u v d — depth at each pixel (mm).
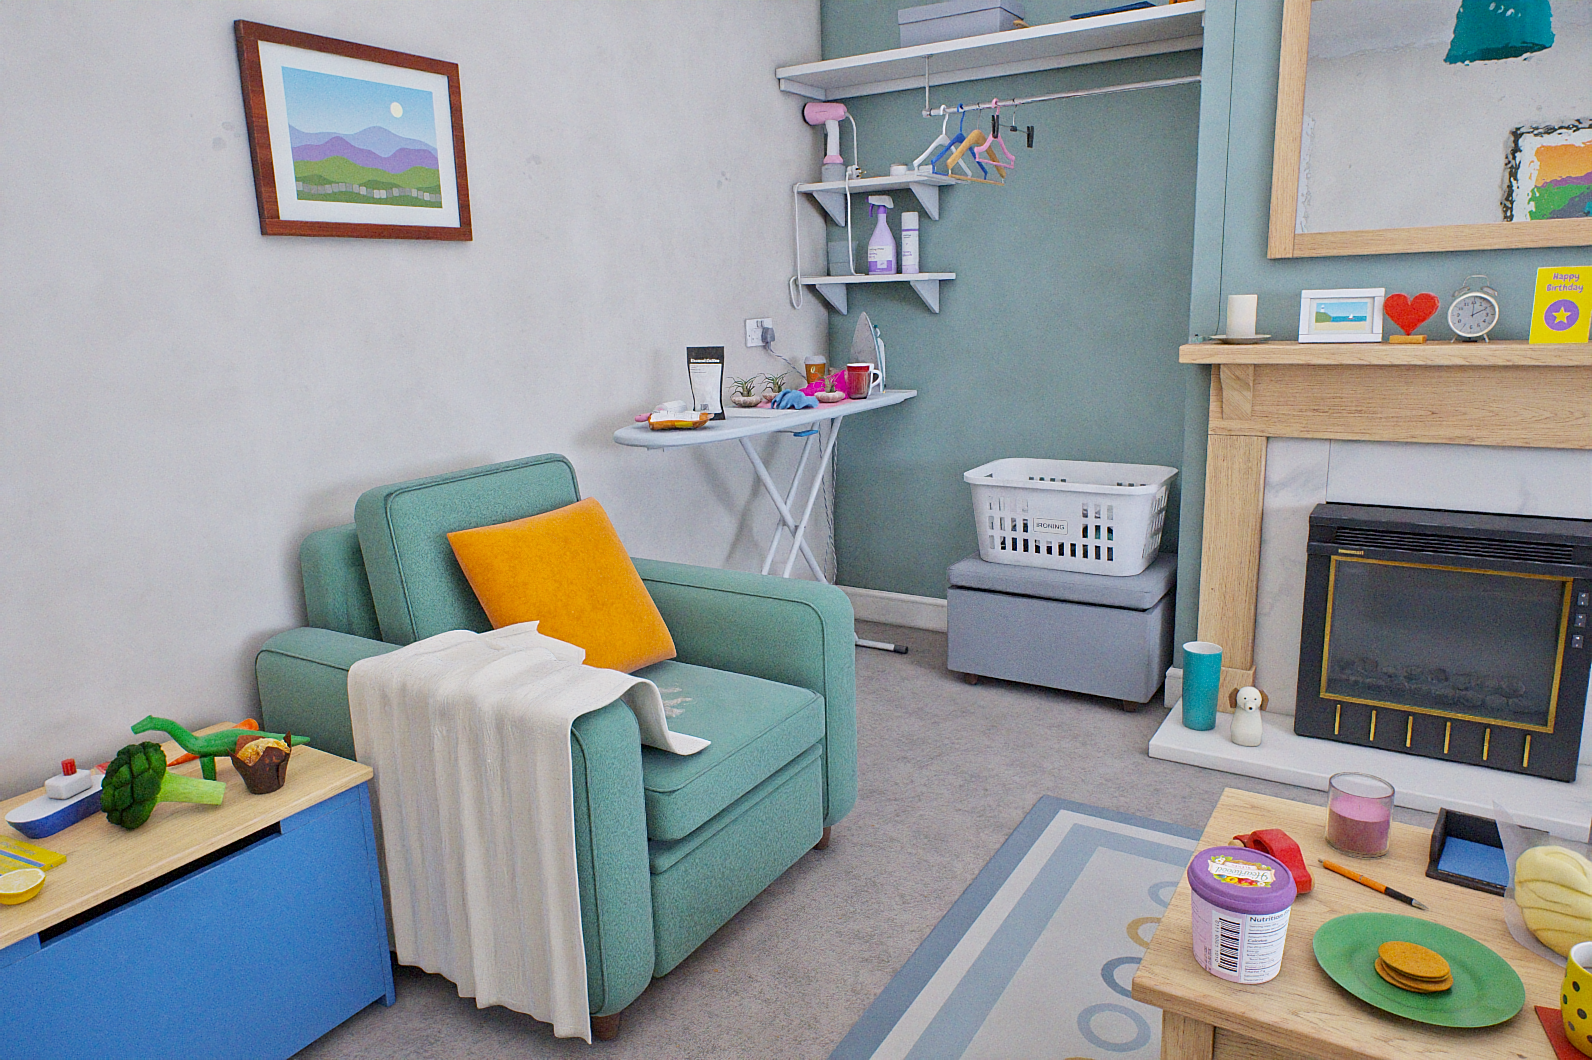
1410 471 2646
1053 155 3319
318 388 2166
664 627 2274
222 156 1962
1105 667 3055
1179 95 3096
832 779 2276
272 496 2103
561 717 1582
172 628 1961
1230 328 2703
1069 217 3332
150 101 1849
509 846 1700
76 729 1838
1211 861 1226
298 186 2073
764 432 2806
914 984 1903
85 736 1851
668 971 1845
